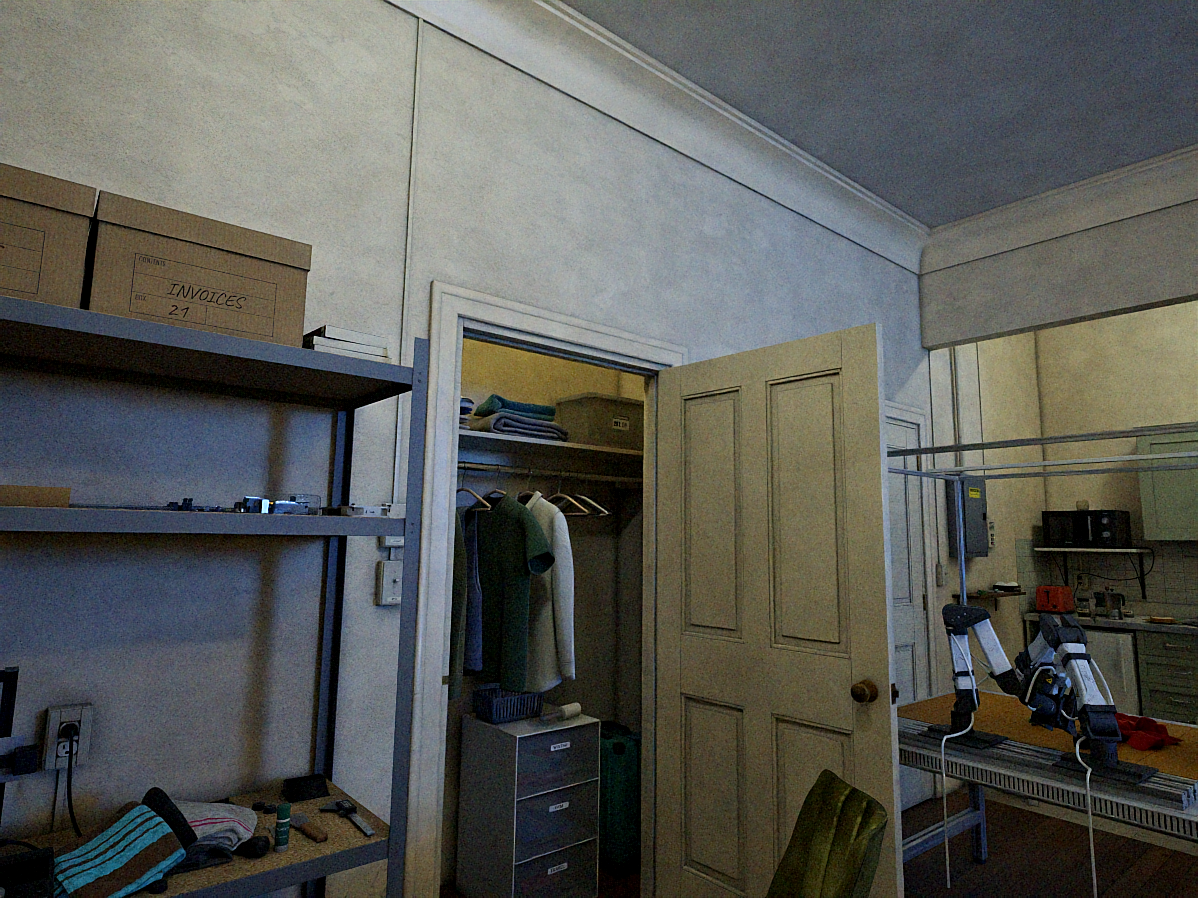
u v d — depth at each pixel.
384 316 2.089
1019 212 3.853
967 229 4.066
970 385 4.712
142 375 1.659
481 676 2.702
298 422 1.903
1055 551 5.325
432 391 2.143
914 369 4.218
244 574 1.784
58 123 1.622
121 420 1.647
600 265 2.664
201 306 1.438
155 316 1.385
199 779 1.681
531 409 3.039
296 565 1.866
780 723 2.257
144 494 1.663
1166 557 4.819
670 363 2.838
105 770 1.568
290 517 1.414
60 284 1.291
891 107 3.010
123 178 1.694
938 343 4.227
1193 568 4.706
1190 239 3.358
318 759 1.836
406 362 2.121
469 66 2.365
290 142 1.959
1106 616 4.629
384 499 2.038
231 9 1.890
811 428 2.273
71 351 1.471
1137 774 1.893
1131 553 4.969
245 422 1.818
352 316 2.027
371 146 2.112
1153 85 2.841
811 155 3.394
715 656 2.454
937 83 2.848
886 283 4.093
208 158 1.820
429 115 2.250
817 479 2.239
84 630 1.567
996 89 2.880
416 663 2.034
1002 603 4.719
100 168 1.666
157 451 1.688
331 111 2.043
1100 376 5.216
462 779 2.861
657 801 2.579
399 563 2.012
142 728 1.618
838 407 2.218
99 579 1.593
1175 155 3.311
